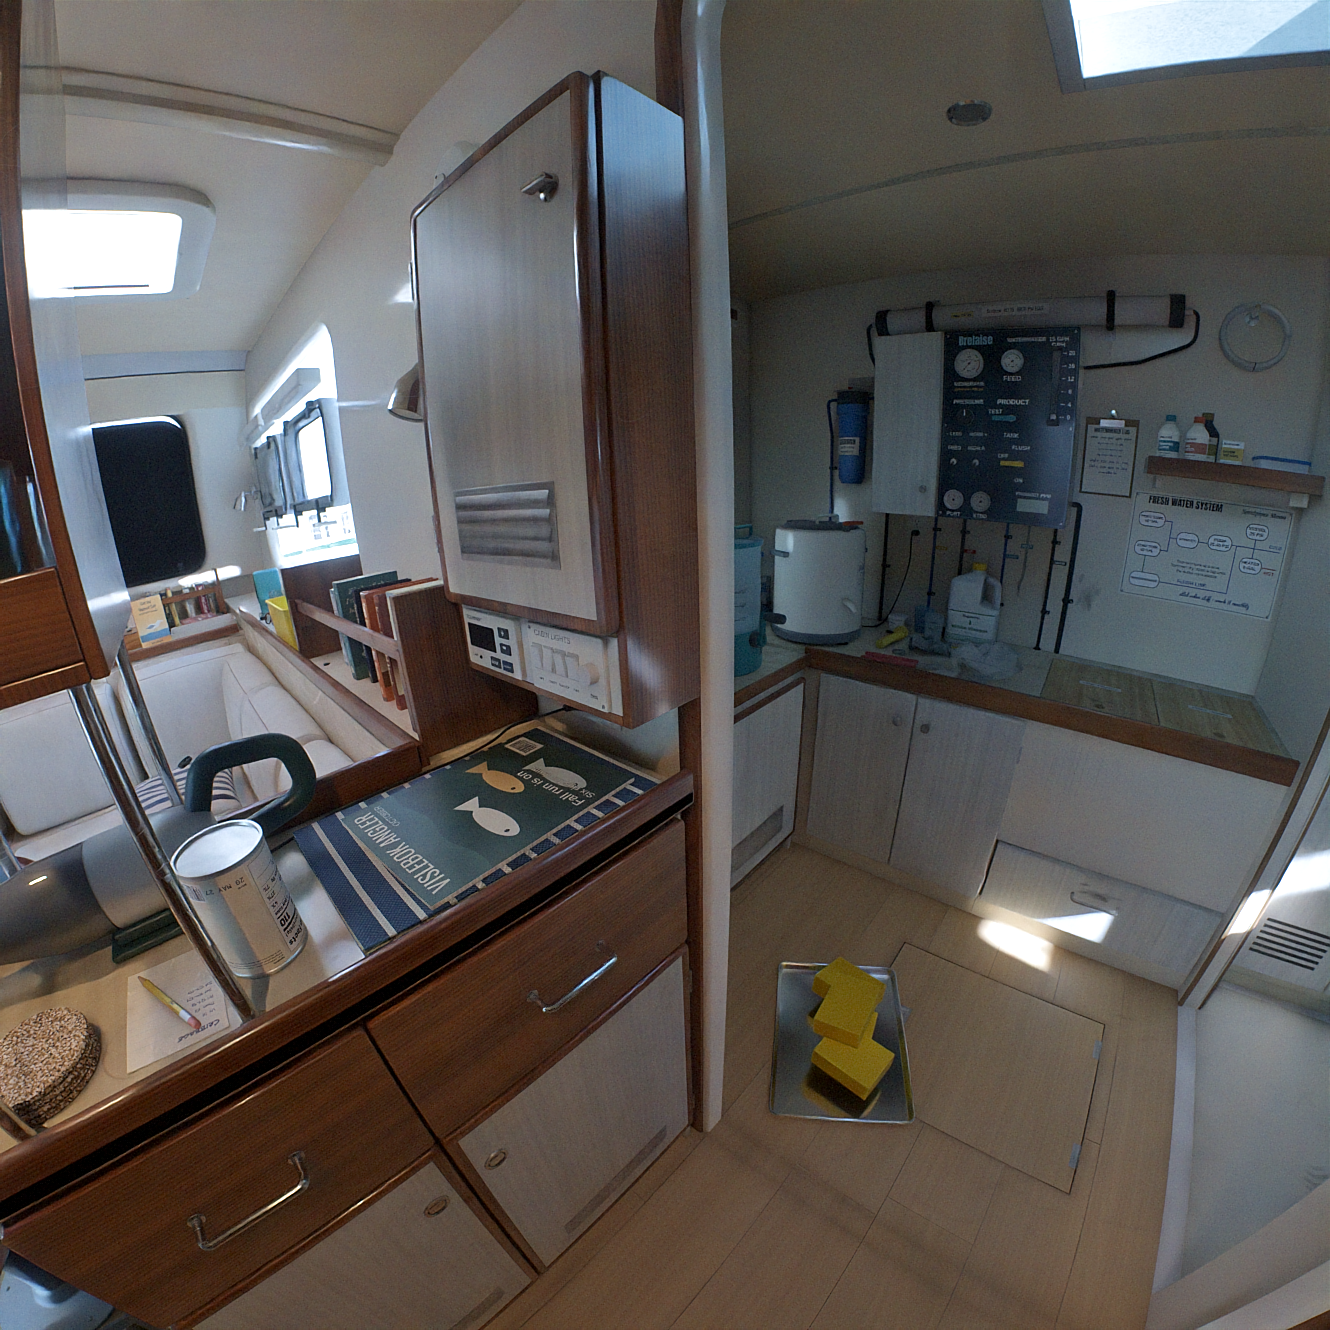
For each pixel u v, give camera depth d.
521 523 0.519
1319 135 0.433
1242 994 1.061
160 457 1.741
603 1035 0.627
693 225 0.428
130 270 0.877
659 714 0.564
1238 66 0.378
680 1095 0.858
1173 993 1.130
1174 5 0.377
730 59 0.598
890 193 1.001
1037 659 1.545
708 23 0.354
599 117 0.329
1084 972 1.263
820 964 1.397
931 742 1.468
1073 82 0.522
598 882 0.553
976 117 0.674
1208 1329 0.370
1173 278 1.027
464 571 0.635
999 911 1.473
